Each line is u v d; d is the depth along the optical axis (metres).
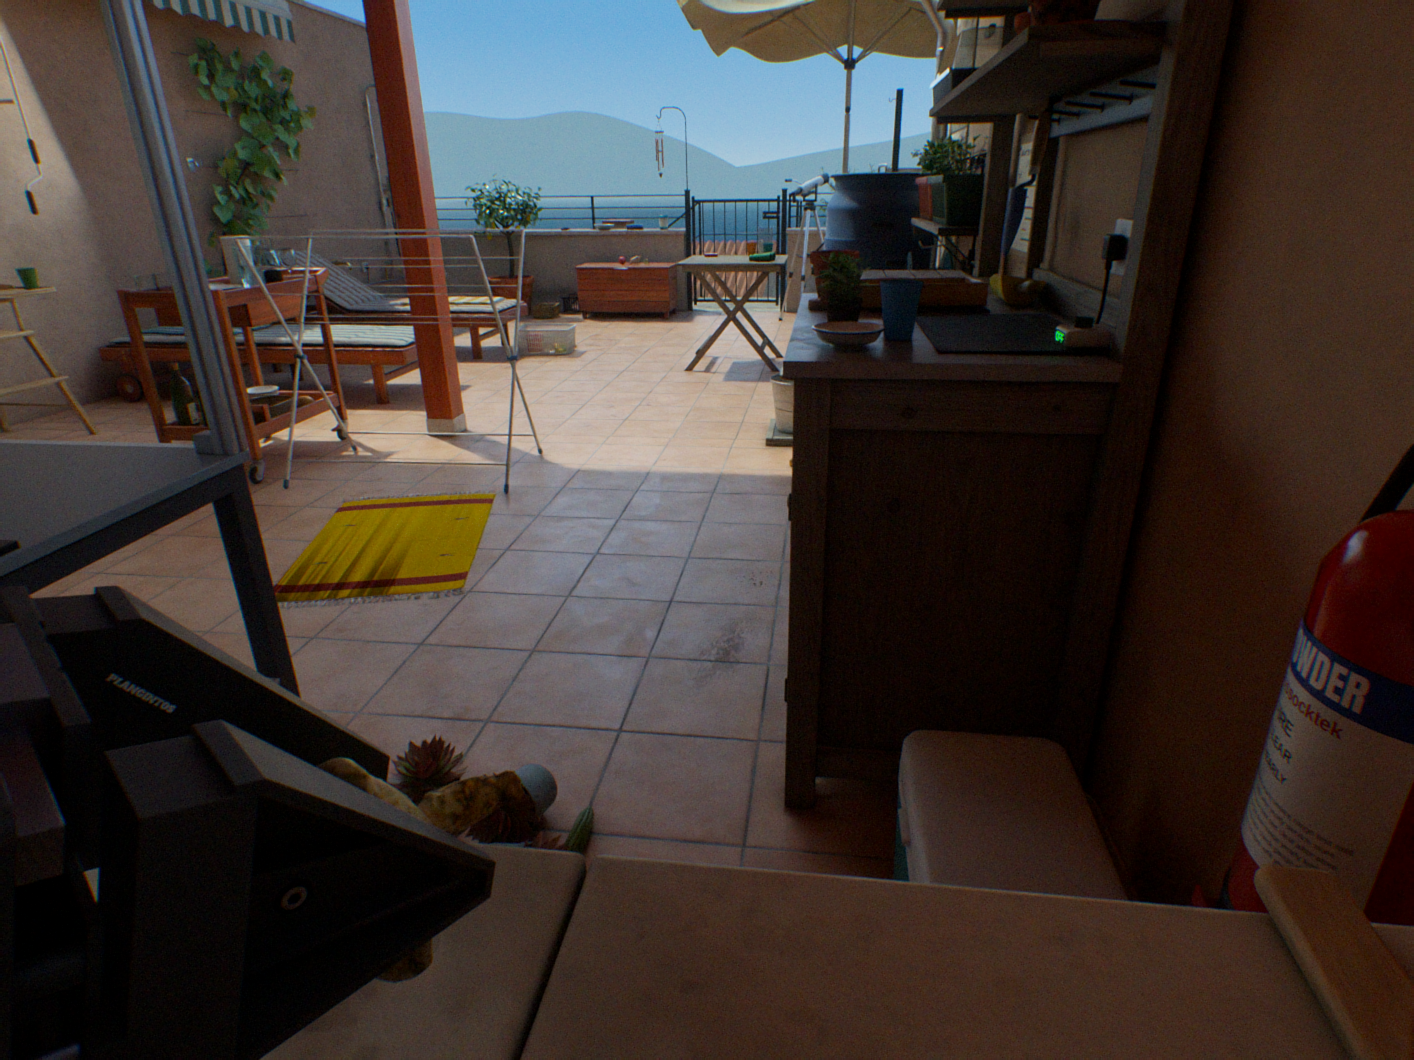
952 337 1.438
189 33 5.575
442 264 3.957
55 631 0.189
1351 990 0.280
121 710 0.202
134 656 0.201
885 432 1.363
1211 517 1.099
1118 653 1.417
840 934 0.316
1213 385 1.107
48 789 0.139
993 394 1.291
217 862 0.145
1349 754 0.561
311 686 2.050
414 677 2.083
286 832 0.177
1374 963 0.289
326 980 0.182
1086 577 1.368
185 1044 0.150
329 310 6.709
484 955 0.309
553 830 1.577
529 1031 0.291
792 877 0.343
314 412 3.858
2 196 4.360
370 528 3.012
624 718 1.911
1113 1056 0.271
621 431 4.210
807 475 1.362
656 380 5.344
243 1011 0.170
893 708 1.564
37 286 3.871
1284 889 0.320
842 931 0.317
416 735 1.860
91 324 4.915
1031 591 1.437
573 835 1.515
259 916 0.178
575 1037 0.279
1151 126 1.151
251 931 0.177
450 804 0.252
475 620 2.359
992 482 1.372
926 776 1.205
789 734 1.564
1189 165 1.123
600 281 7.839
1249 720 0.984
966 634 1.485
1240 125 1.060
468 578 2.617
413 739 1.846
